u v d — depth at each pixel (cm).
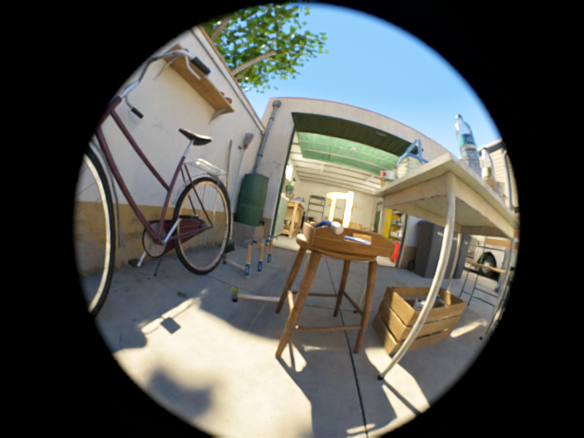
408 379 22.9
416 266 196.4
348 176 589.6
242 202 205.6
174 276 75.5
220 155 150.4
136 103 28.5
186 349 30.0
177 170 61.6
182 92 58.7
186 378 18.4
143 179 61.1
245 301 79.4
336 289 121.1
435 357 27.8
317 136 255.0
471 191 23.6
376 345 49.8
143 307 35.3
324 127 216.1
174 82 45.3
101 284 16.3
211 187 151.7
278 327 62.6
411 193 49.7
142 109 35.4
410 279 162.7
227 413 12.8
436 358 26.9
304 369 37.3
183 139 87.6
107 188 20.3
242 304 75.4
